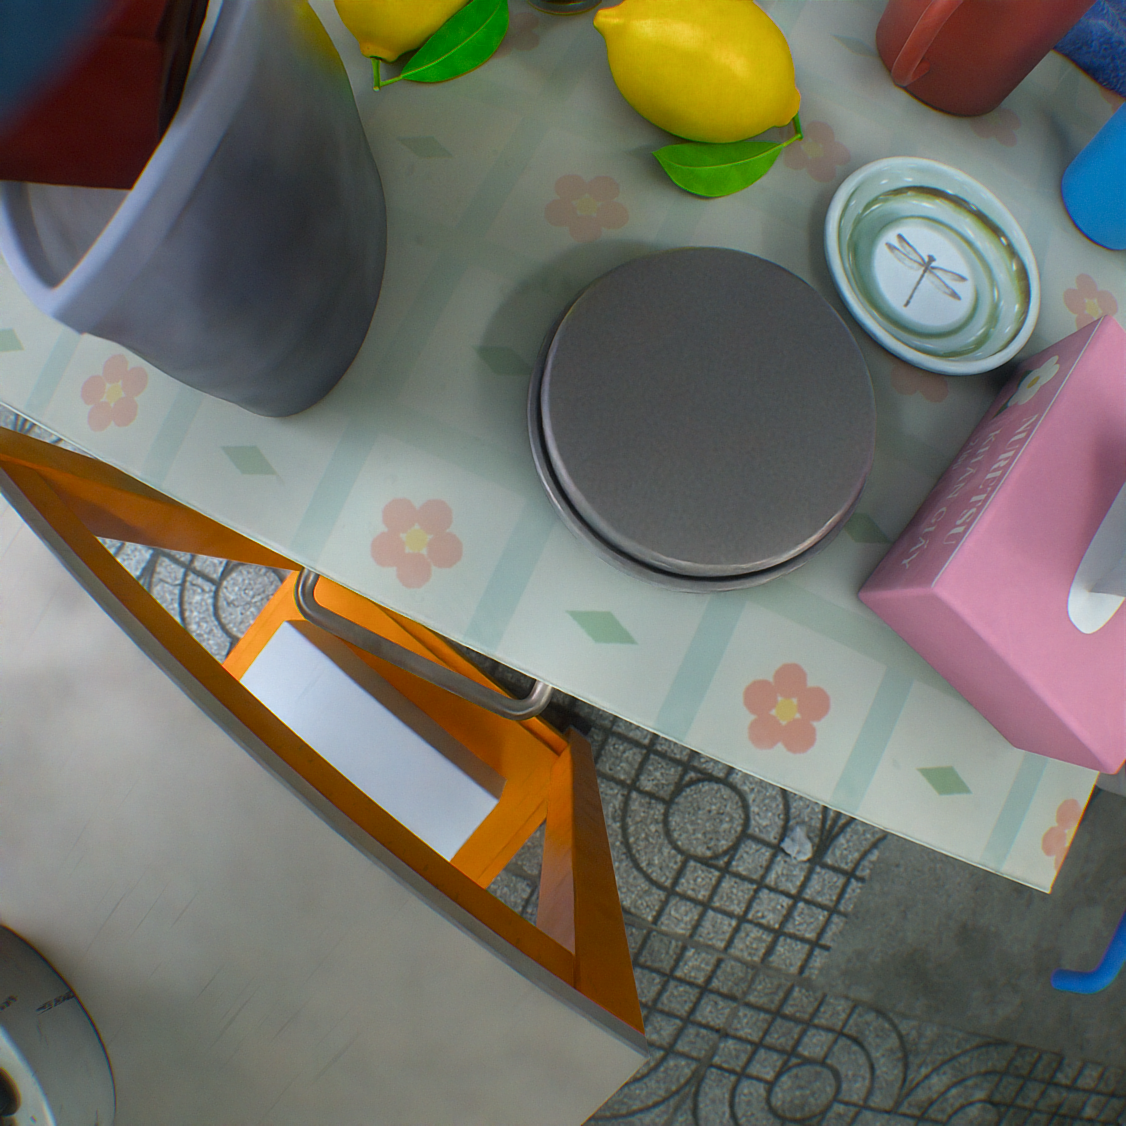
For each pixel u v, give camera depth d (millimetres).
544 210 258
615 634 246
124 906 240
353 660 783
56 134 111
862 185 241
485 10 244
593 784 689
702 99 218
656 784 1027
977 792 243
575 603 246
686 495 218
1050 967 1009
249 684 712
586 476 218
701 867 1018
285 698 711
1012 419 218
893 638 247
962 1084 990
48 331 251
